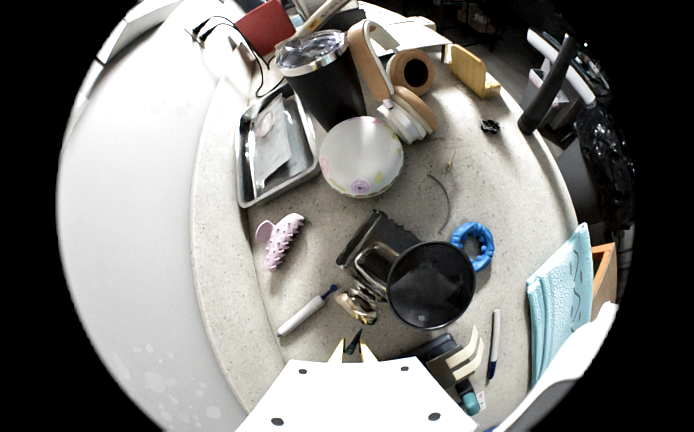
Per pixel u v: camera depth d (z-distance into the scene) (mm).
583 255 101
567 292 104
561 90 448
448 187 237
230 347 159
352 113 230
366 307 160
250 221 319
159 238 144
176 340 102
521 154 208
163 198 165
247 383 140
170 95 180
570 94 369
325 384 70
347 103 209
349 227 264
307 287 257
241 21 352
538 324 118
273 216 306
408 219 243
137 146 121
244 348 179
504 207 203
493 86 216
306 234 279
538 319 121
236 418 82
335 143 208
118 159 87
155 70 126
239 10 484
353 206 270
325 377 78
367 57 160
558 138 813
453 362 130
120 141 87
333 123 241
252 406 113
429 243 124
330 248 263
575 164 360
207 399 76
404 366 84
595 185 214
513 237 189
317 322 238
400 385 64
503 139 224
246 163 340
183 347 105
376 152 190
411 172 258
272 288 272
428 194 244
